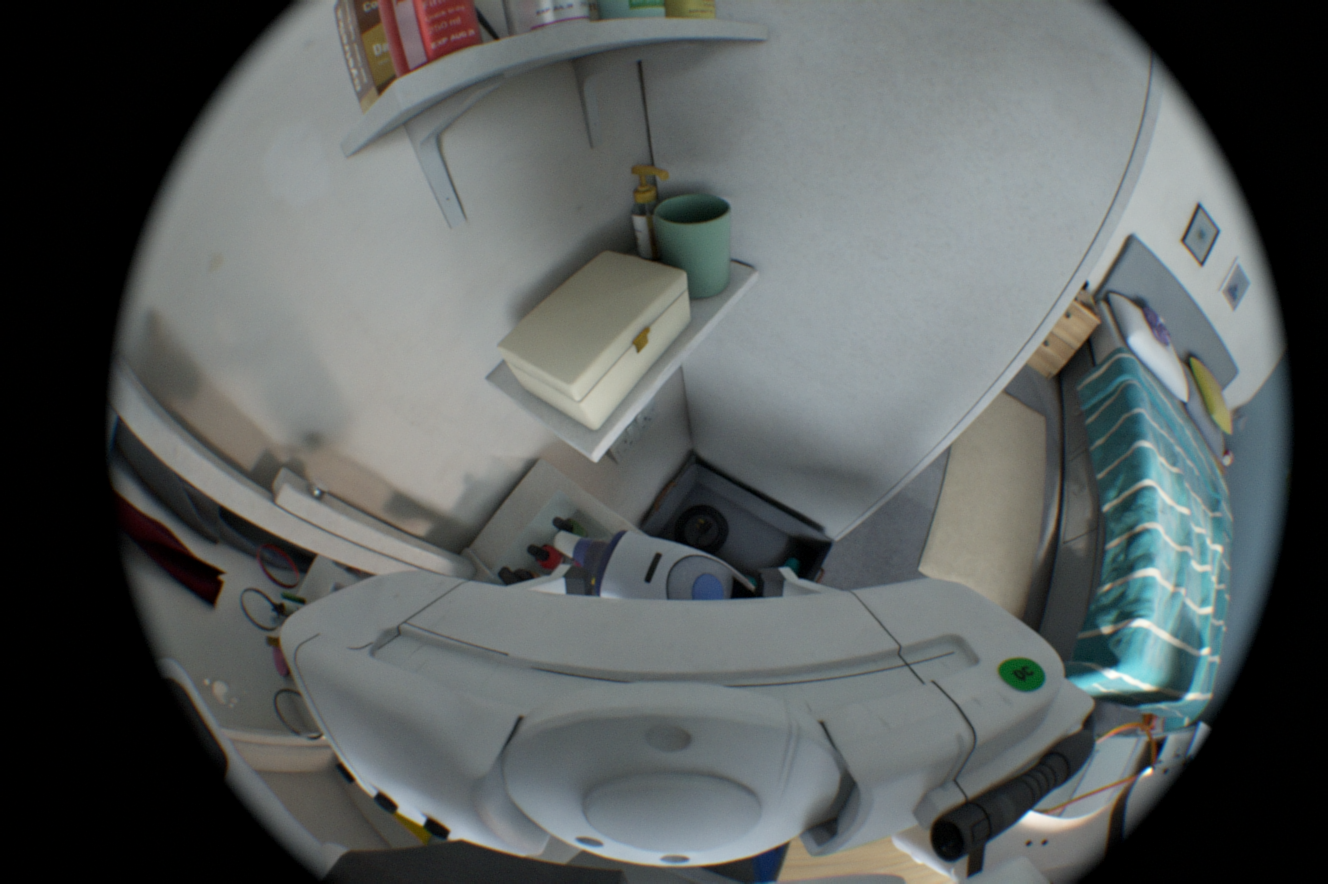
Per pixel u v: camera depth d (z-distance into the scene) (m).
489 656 0.063
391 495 0.336
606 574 0.123
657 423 0.916
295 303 0.159
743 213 0.427
